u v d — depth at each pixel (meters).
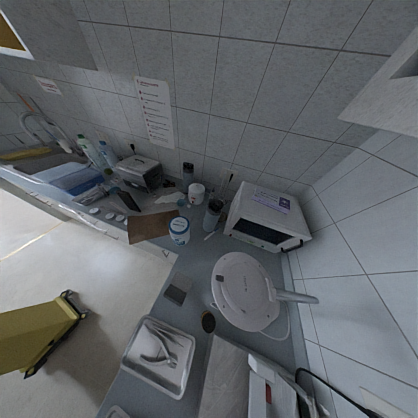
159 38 0.398
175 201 0.774
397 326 0.221
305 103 0.389
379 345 0.233
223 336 0.357
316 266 0.411
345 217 0.378
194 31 0.362
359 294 0.285
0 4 0.314
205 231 0.627
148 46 0.422
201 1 0.320
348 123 0.388
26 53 0.381
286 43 0.321
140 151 0.829
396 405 0.196
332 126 0.406
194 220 0.691
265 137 0.500
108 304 1.007
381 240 0.282
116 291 1.074
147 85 0.513
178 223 0.470
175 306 0.412
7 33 0.419
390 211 0.285
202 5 0.324
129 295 1.067
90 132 0.869
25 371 0.671
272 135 0.486
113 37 0.438
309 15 0.283
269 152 0.538
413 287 0.220
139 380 0.302
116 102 0.623
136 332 0.350
